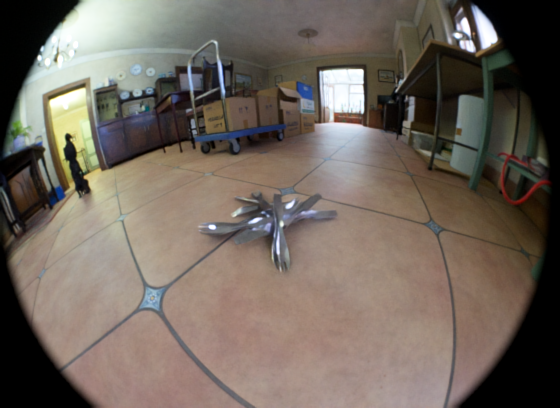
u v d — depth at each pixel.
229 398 0.075
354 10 1.400
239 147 1.065
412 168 0.661
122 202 0.530
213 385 0.087
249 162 0.845
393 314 0.142
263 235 0.300
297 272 0.237
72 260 0.196
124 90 1.941
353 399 0.063
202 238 0.321
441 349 0.066
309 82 4.932
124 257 0.252
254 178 0.620
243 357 0.123
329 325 0.153
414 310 0.134
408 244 0.246
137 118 2.175
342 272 0.225
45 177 0.851
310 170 0.662
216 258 0.270
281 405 0.070
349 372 0.094
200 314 0.172
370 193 0.448
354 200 0.419
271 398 0.078
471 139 0.426
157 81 2.391
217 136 1.000
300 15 1.859
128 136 2.134
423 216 0.312
